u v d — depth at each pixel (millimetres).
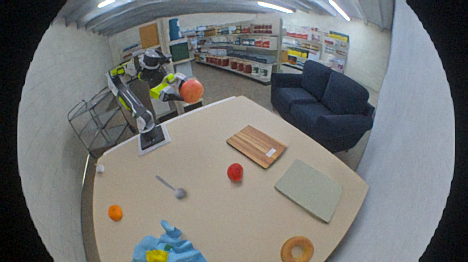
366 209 380
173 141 663
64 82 875
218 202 430
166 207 409
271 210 399
